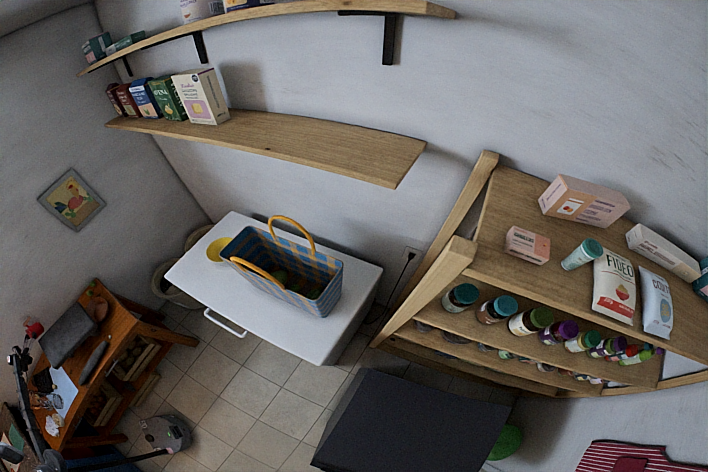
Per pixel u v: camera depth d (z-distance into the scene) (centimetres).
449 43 34.8
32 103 45.3
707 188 20.7
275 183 106.4
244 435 125.5
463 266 35.8
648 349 36.5
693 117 14.6
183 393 141.1
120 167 110.1
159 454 89.6
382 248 114.0
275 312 100.6
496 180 49.0
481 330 62.8
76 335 83.3
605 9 11.4
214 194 148.0
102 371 86.1
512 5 21.7
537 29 23.8
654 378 40.9
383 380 82.4
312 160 52.7
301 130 61.5
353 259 116.2
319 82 55.2
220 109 63.9
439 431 68.6
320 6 22.2
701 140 16.0
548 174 48.8
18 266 68.0
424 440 66.8
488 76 37.5
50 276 89.1
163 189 144.6
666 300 25.6
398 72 45.3
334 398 145.2
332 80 53.4
